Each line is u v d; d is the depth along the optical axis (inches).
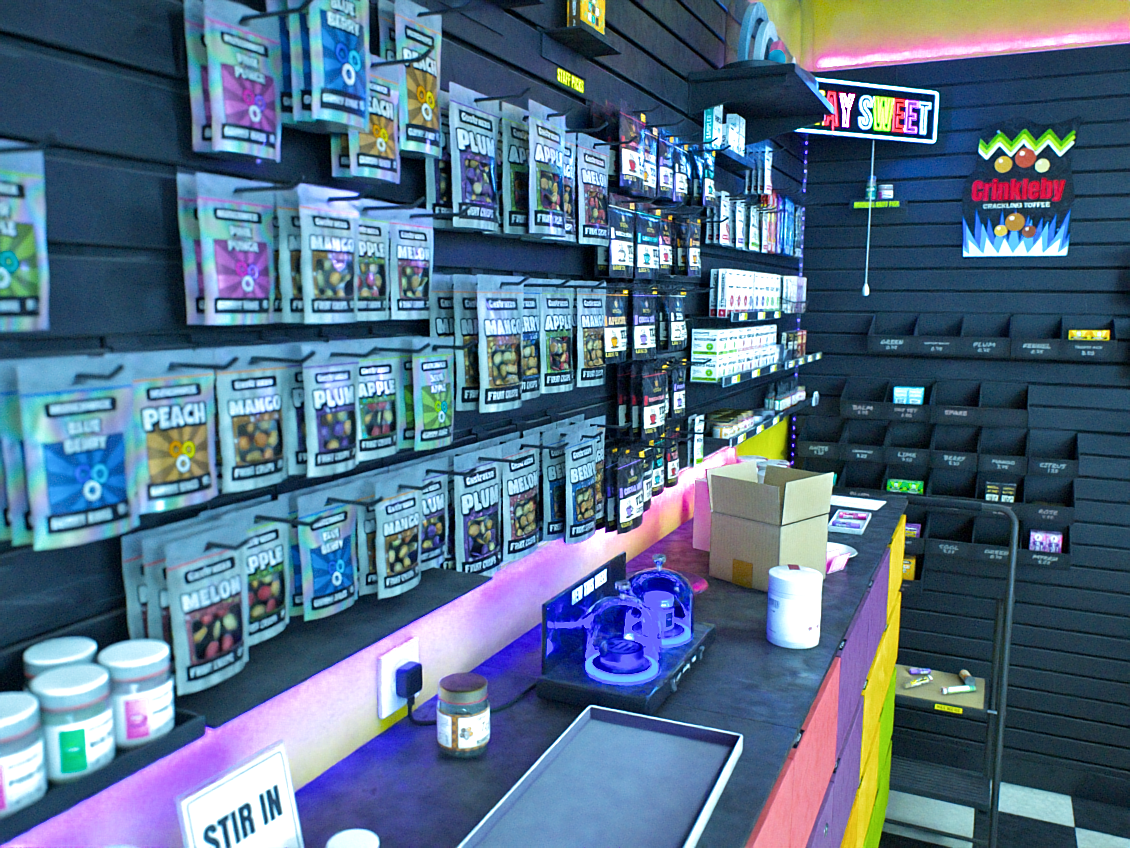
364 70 36.29
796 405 116.87
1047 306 120.59
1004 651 109.48
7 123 27.23
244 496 36.91
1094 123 116.47
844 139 129.28
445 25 47.52
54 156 29.31
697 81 82.78
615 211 63.61
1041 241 119.85
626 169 62.31
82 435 26.41
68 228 29.22
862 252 129.48
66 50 29.43
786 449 137.48
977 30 120.86
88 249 30.61
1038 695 126.75
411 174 45.70
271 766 35.20
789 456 138.10
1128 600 120.73
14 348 28.13
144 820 34.48
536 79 58.20
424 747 46.22
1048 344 115.42
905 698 112.42
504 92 53.43
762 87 80.81
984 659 129.74
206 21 31.28
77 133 29.28
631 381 69.36
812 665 57.06
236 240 32.76
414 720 48.57
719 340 86.28
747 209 100.27
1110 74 114.60
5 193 25.20
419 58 38.06
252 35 33.16
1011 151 120.06
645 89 74.11
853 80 127.27
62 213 29.00
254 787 34.39
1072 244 119.09
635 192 67.52
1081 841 115.89
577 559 69.56
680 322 74.16
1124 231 115.97
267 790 34.89
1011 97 119.45
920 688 114.81
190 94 32.03
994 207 121.67
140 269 31.76
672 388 77.82
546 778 43.04
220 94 31.90
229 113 32.12
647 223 69.13
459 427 51.42
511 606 60.29
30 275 25.73
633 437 70.21
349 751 45.59
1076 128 116.69
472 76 50.19
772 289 104.53
